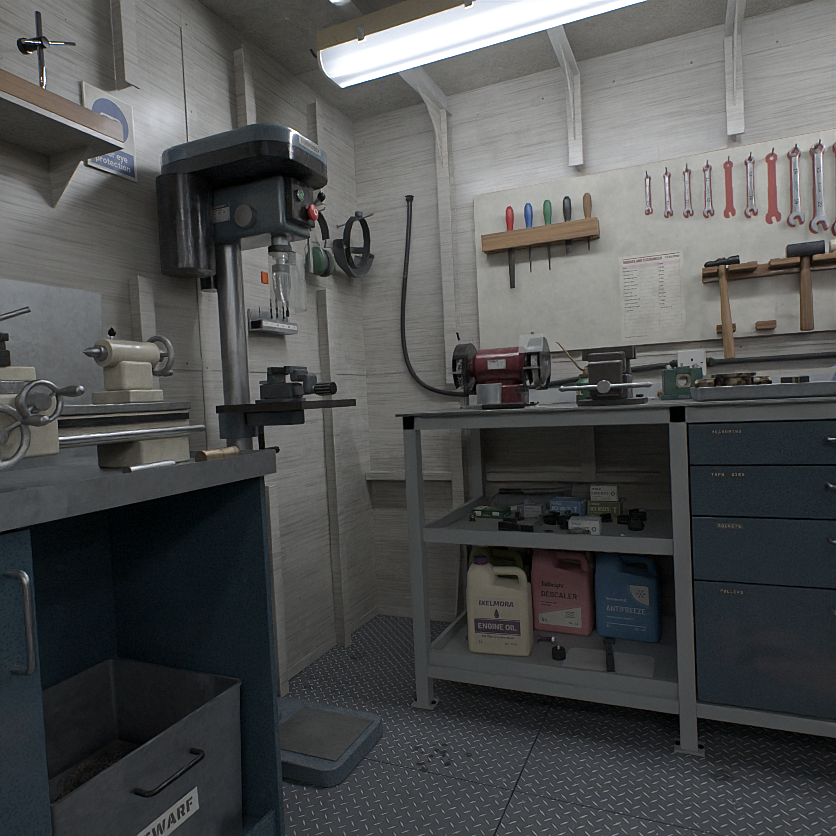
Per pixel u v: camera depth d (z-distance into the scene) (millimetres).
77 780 1177
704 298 2073
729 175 2024
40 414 847
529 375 1963
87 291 1385
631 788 1424
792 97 1962
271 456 1213
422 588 1829
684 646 1544
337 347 2427
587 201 2162
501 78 2307
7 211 1259
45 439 915
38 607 1241
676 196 2091
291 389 1597
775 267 1967
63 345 1328
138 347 1176
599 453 2259
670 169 2094
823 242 1876
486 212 2360
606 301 2200
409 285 2529
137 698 1332
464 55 2138
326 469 2326
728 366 2074
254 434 1683
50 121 1183
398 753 1612
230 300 1657
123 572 1384
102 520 1381
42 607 1248
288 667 2072
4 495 740
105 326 1462
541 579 2034
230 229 1599
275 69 2112
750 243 2010
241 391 1672
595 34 2051
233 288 1659
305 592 2176
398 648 2291
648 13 1950
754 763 1494
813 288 1947
